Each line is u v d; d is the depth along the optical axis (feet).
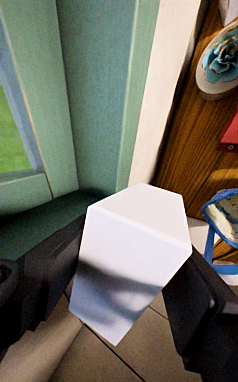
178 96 0.929
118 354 1.262
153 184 1.391
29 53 0.327
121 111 0.397
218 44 0.582
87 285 0.195
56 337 0.816
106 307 0.194
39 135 0.426
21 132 0.447
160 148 1.108
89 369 1.167
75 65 0.399
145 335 1.399
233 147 0.900
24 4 0.289
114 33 0.313
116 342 0.217
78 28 0.346
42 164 0.483
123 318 0.184
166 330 1.452
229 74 0.608
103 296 0.187
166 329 1.460
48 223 0.464
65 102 0.454
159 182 1.343
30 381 0.745
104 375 1.147
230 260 1.375
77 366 1.175
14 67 0.318
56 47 0.369
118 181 0.559
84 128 0.501
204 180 1.113
